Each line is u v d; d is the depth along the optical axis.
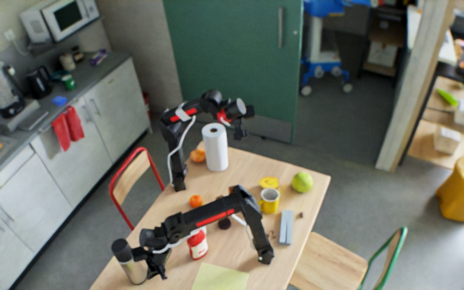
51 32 1.957
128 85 2.562
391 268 1.051
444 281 1.715
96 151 2.551
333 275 1.479
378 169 2.346
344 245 2.039
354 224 2.113
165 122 1.252
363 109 2.804
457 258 1.771
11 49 2.073
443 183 1.991
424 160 2.128
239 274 1.281
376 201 2.180
